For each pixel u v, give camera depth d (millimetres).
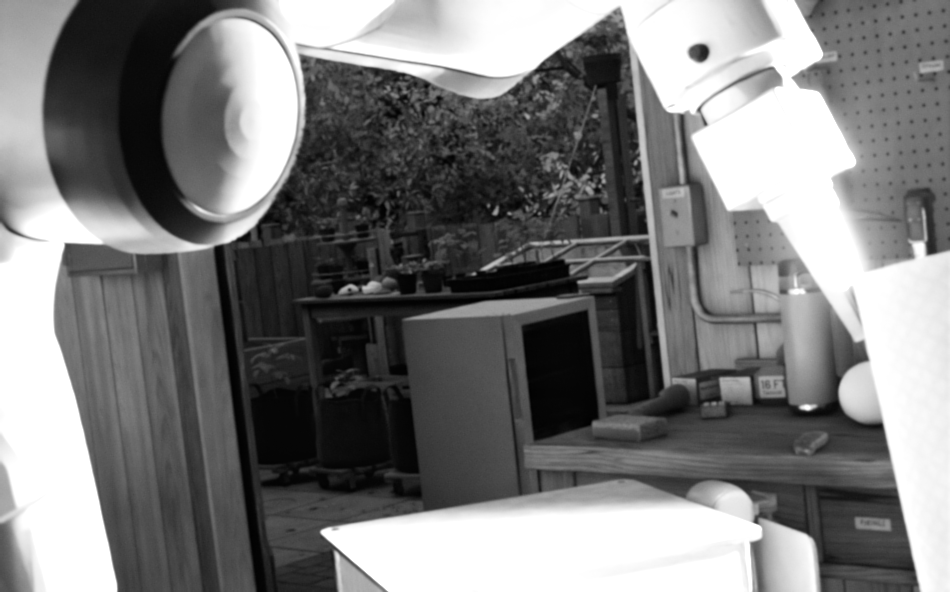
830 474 2440
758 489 2552
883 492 2408
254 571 4709
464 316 5638
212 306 4519
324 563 6148
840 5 3022
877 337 938
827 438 2571
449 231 11279
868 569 2442
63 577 637
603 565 2003
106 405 4781
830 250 1003
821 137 986
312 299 8070
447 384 5702
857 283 952
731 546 2071
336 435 7468
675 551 2028
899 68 2961
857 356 3125
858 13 3000
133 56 569
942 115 2918
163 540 4684
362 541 2246
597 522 2205
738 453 2553
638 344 8891
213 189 595
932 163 2943
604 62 8747
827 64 3055
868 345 956
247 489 4661
